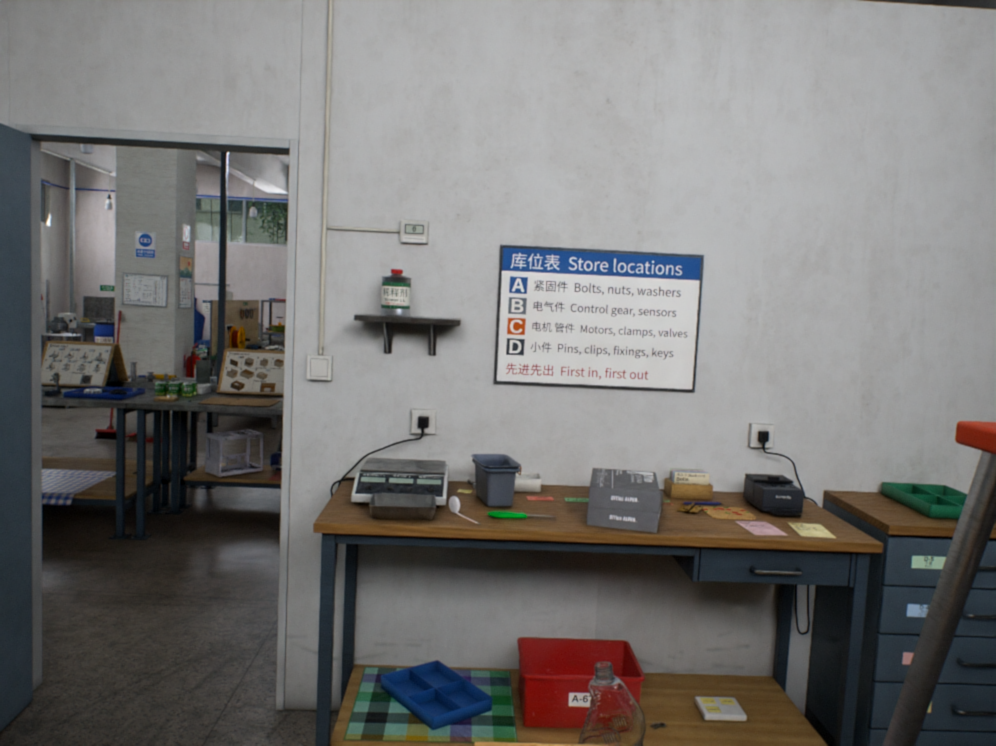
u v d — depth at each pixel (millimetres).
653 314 2960
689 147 2923
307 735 2885
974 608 2617
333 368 2945
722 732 2656
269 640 3649
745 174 2940
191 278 8624
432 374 2961
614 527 2466
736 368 3003
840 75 2921
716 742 2593
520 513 2522
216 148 2946
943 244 2991
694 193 2939
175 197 8091
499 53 2867
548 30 2867
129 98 2832
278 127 2861
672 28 2883
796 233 2966
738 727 2693
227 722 2945
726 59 2900
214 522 5431
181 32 2819
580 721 2633
